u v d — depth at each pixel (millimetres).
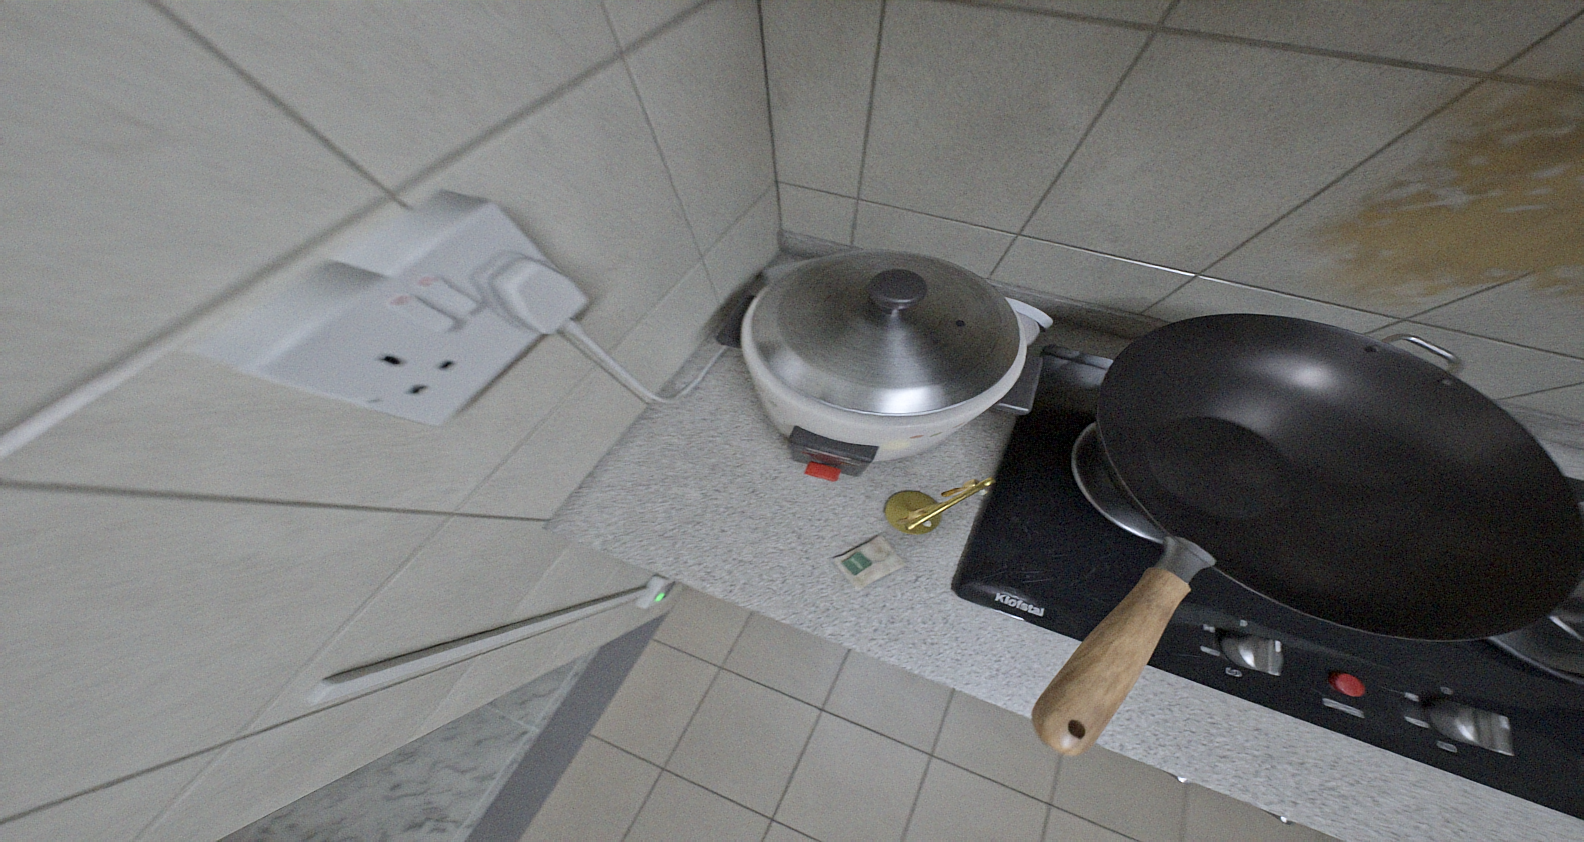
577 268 307
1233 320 373
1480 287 358
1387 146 294
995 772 992
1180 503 367
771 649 1110
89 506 159
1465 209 312
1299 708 350
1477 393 332
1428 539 321
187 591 197
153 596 187
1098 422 318
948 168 417
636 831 941
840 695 1063
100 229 133
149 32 125
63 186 125
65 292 133
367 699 330
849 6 320
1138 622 238
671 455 463
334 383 182
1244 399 405
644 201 333
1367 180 315
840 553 415
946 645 378
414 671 362
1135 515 423
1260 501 372
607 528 425
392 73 174
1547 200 291
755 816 954
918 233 509
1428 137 282
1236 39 270
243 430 187
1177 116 317
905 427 298
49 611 163
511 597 438
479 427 298
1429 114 272
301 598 246
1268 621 381
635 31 258
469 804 962
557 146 250
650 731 1027
